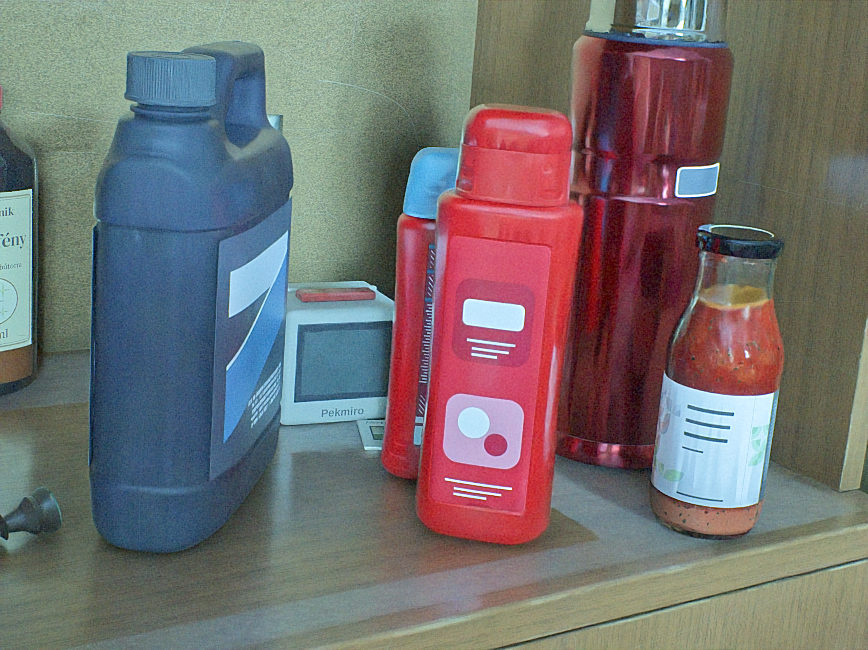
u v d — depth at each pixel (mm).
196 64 638
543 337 694
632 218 812
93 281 670
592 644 709
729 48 821
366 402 900
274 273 748
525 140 674
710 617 753
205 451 680
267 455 777
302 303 883
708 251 729
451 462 718
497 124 676
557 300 691
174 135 638
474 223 685
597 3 814
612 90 801
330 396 887
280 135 771
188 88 639
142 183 636
